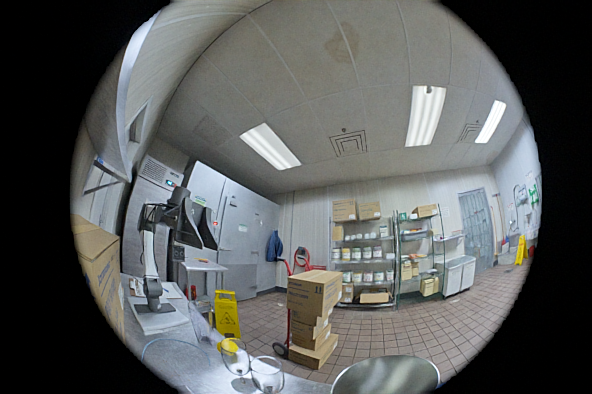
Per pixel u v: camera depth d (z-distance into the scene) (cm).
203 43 39.2
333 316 162.3
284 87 115.1
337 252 228.4
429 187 226.6
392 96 108.2
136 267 56.5
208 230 25.5
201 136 170.0
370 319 133.9
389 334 83.1
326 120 158.2
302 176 301.4
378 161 230.5
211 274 162.0
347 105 133.2
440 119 109.6
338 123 161.1
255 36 56.5
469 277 82.6
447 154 167.9
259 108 140.0
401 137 165.0
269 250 284.6
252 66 87.4
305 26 51.3
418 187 239.9
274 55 79.1
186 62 47.2
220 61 72.7
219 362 10.7
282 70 95.7
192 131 156.5
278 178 313.4
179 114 119.6
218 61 71.9
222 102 123.0
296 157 235.6
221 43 53.6
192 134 163.6
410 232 183.8
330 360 60.3
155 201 105.3
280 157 237.5
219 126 157.7
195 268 101.3
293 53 78.4
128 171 23.3
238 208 240.4
